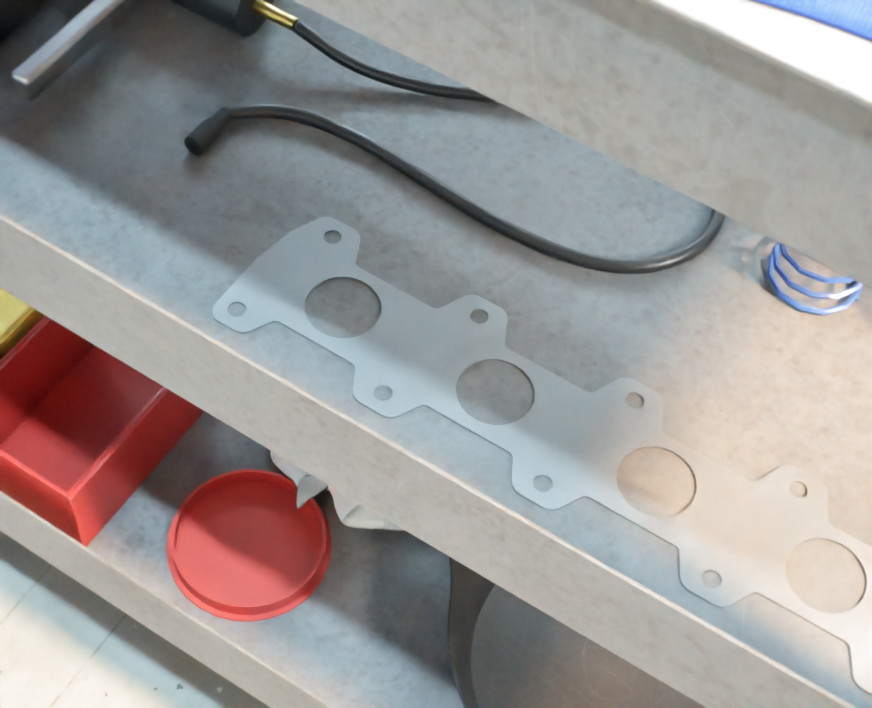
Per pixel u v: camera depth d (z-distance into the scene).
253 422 0.681
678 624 0.597
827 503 0.694
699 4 0.378
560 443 0.702
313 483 1.032
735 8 0.379
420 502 0.645
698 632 0.592
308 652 0.974
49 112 0.803
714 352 0.742
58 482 1.029
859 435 0.720
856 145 0.380
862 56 0.372
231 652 0.919
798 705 0.589
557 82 0.424
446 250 0.768
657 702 0.968
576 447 0.701
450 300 0.749
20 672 1.158
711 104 0.398
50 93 0.812
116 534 1.014
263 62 0.839
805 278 0.776
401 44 0.449
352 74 0.838
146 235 0.758
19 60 0.825
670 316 0.754
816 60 0.370
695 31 0.384
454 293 0.751
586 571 0.608
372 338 0.729
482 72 0.438
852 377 0.740
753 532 0.681
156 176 0.782
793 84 0.378
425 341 0.731
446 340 0.732
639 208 0.796
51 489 0.949
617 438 0.706
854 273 0.411
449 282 0.755
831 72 0.367
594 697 0.967
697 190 0.423
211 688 1.164
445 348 0.729
